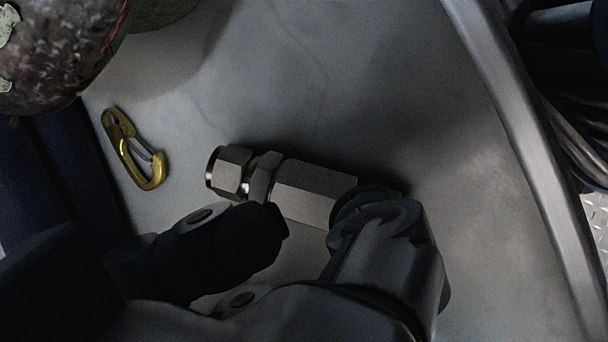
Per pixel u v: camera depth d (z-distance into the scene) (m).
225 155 0.224
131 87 0.258
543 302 0.215
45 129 0.245
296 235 0.248
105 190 0.264
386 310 0.083
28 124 0.246
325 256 0.246
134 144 0.255
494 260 0.218
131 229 0.284
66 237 0.077
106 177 0.274
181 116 0.252
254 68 0.232
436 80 0.207
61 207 0.240
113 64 0.258
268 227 0.141
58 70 0.142
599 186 0.840
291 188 0.212
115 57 0.256
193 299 0.145
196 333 0.078
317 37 0.218
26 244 0.078
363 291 0.098
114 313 0.082
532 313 0.218
